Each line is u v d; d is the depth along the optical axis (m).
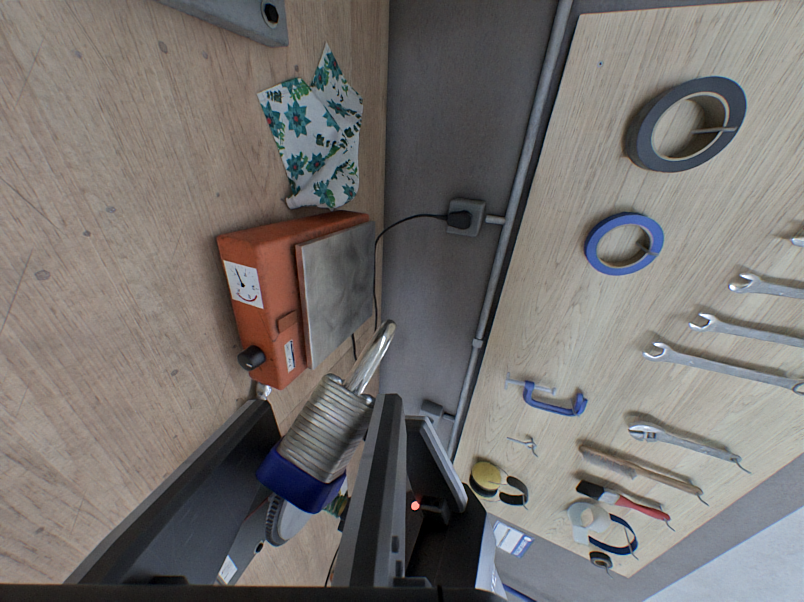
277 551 0.654
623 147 0.470
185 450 0.362
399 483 0.071
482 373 0.805
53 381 0.232
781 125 0.395
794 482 0.640
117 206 0.242
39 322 0.216
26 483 0.232
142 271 0.270
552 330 0.664
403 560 0.067
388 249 0.783
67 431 0.248
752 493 0.690
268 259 0.317
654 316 0.566
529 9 0.466
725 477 0.661
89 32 0.204
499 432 0.886
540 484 0.919
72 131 0.208
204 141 0.293
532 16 0.468
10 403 0.213
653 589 0.988
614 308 0.589
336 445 0.083
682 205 0.474
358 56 0.486
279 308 0.353
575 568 1.111
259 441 0.093
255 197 0.366
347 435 0.085
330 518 0.932
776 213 0.436
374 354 0.097
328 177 0.410
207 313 0.344
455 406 0.962
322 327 0.424
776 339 0.483
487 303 0.716
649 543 0.849
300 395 0.580
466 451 0.992
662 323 0.567
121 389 0.279
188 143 0.280
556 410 0.724
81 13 0.198
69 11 0.193
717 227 0.469
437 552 0.148
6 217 0.190
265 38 0.301
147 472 0.323
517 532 1.149
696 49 0.394
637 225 0.474
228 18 0.259
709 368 0.543
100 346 0.255
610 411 0.701
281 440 0.093
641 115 0.414
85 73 0.207
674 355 0.555
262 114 0.346
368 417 0.095
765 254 0.461
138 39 0.228
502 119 0.547
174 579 0.054
